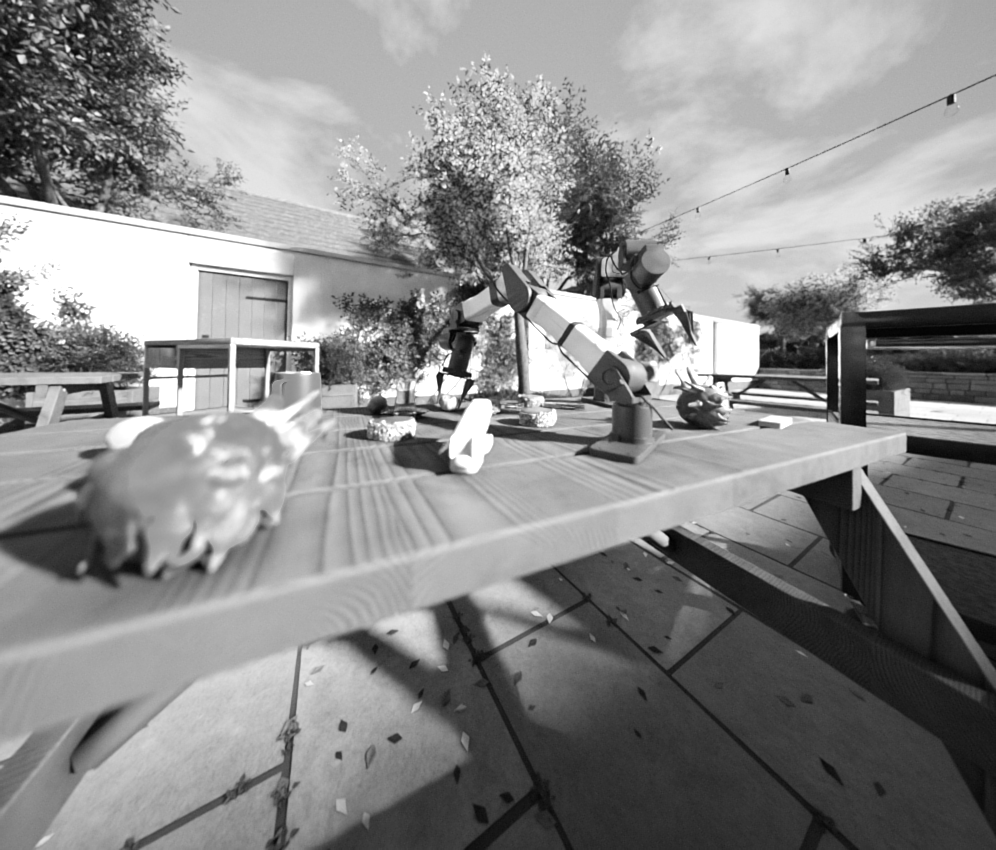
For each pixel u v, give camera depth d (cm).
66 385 179.9
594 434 56.2
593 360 51.4
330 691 77.6
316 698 76.0
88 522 24.3
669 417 75.1
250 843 53.1
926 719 45.2
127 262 317.8
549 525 25.5
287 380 59.7
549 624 98.4
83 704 14.4
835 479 54.6
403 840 53.8
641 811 57.7
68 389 181.7
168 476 16.9
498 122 366.2
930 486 217.5
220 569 19.1
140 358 306.5
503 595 110.3
